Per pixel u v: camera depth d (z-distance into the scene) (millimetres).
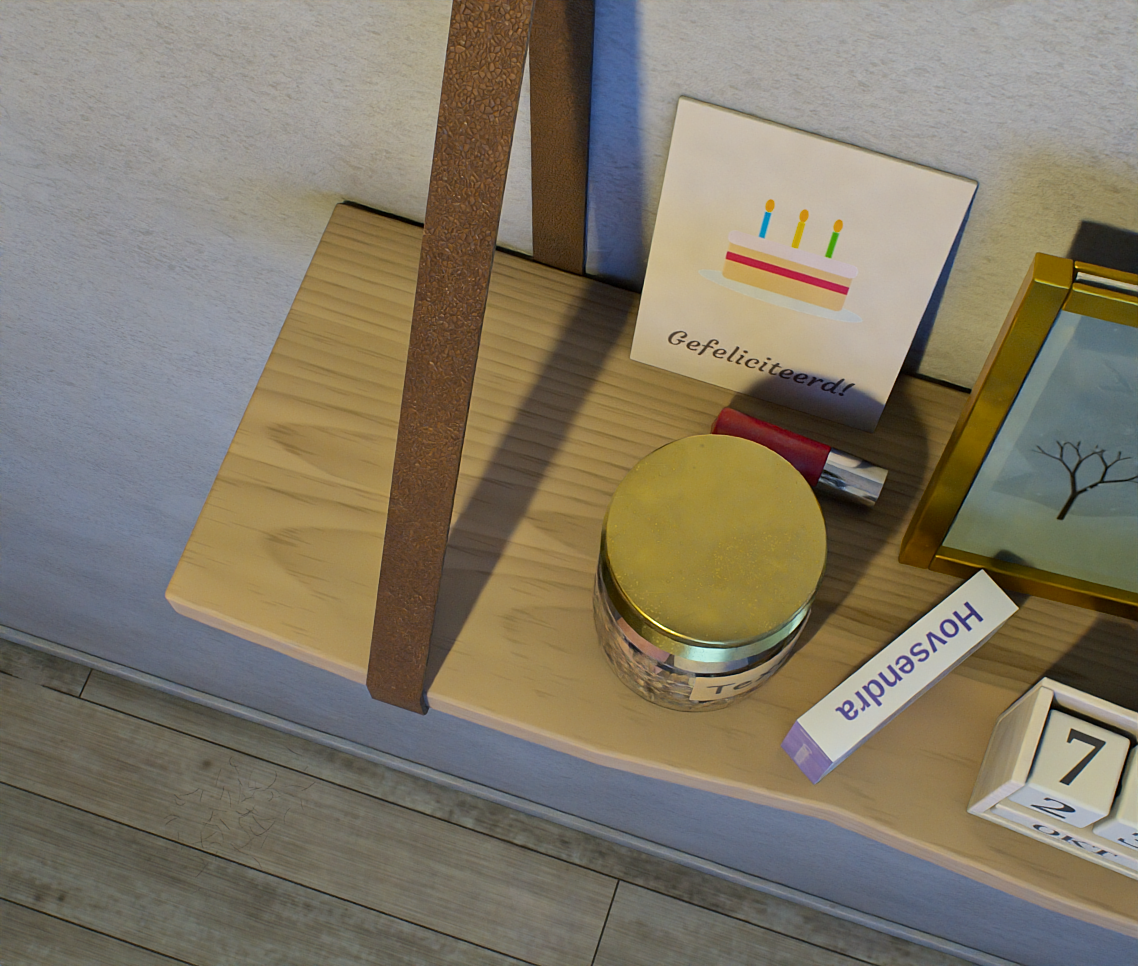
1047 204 562
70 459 1271
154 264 862
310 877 2063
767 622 551
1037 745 585
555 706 643
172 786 2098
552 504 671
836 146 566
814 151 571
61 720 2124
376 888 2061
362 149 679
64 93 718
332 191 722
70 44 677
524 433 682
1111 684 651
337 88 641
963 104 527
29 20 669
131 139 738
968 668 652
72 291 936
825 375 664
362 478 673
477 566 662
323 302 700
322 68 631
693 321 662
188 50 651
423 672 628
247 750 2116
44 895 2048
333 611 654
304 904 2052
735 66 547
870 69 526
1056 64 496
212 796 2095
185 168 747
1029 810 605
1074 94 505
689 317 661
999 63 503
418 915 2051
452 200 492
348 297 701
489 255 501
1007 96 516
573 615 656
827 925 2058
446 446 553
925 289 608
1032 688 596
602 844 2085
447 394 539
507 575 661
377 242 711
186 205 783
